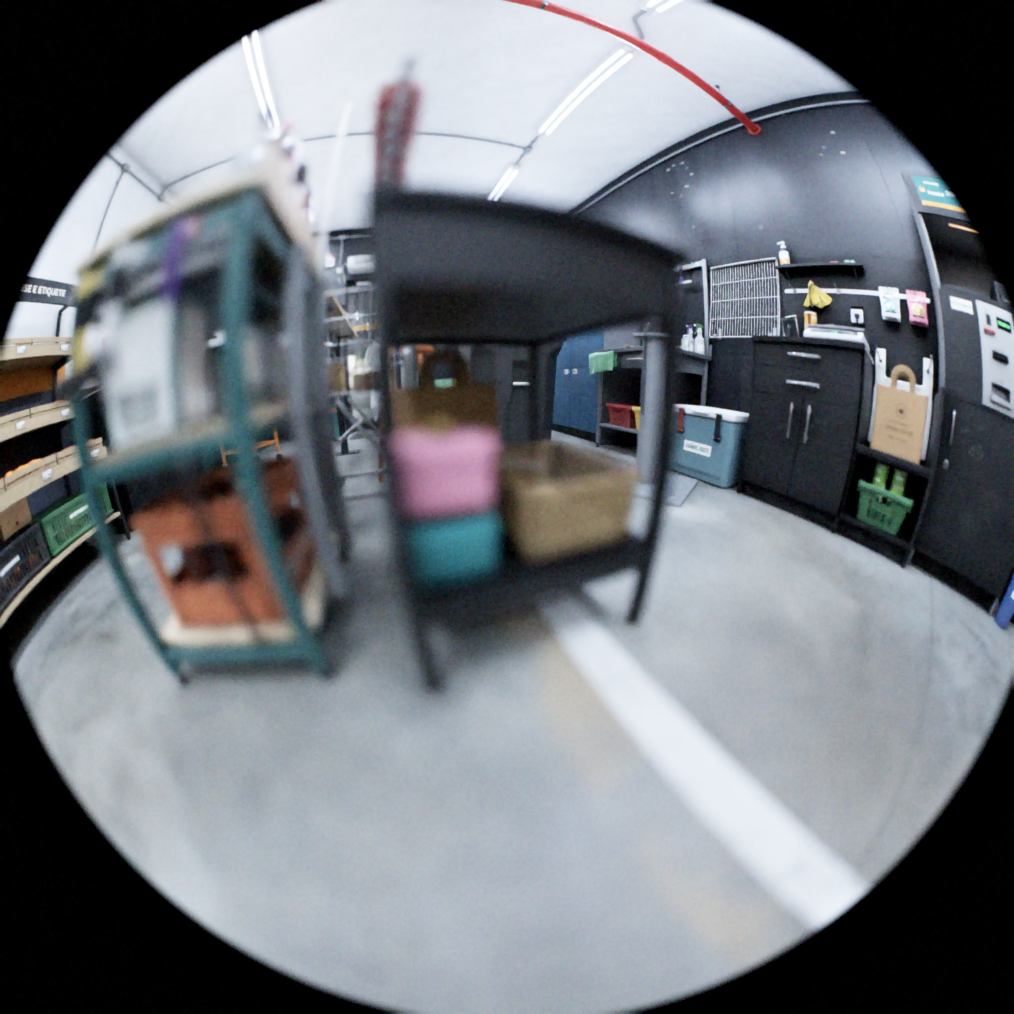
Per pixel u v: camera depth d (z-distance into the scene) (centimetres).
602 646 57.9
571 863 19.8
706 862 15.2
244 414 30.0
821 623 50.8
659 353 131.7
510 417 228.1
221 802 16.7
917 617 35.6
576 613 68.1
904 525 70.7
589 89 81.7
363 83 59.7
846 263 67.8
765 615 58.9
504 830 25.0
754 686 41.4
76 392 11.9
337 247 282.0
